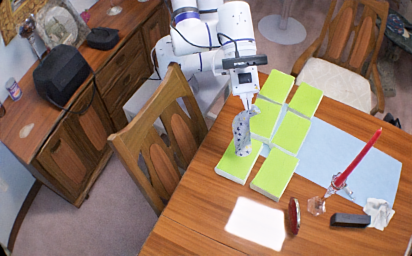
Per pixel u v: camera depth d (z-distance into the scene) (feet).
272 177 3.295
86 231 5.344
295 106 3.867
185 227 3.111
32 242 5.051
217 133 3.810
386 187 3.275
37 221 5.372
